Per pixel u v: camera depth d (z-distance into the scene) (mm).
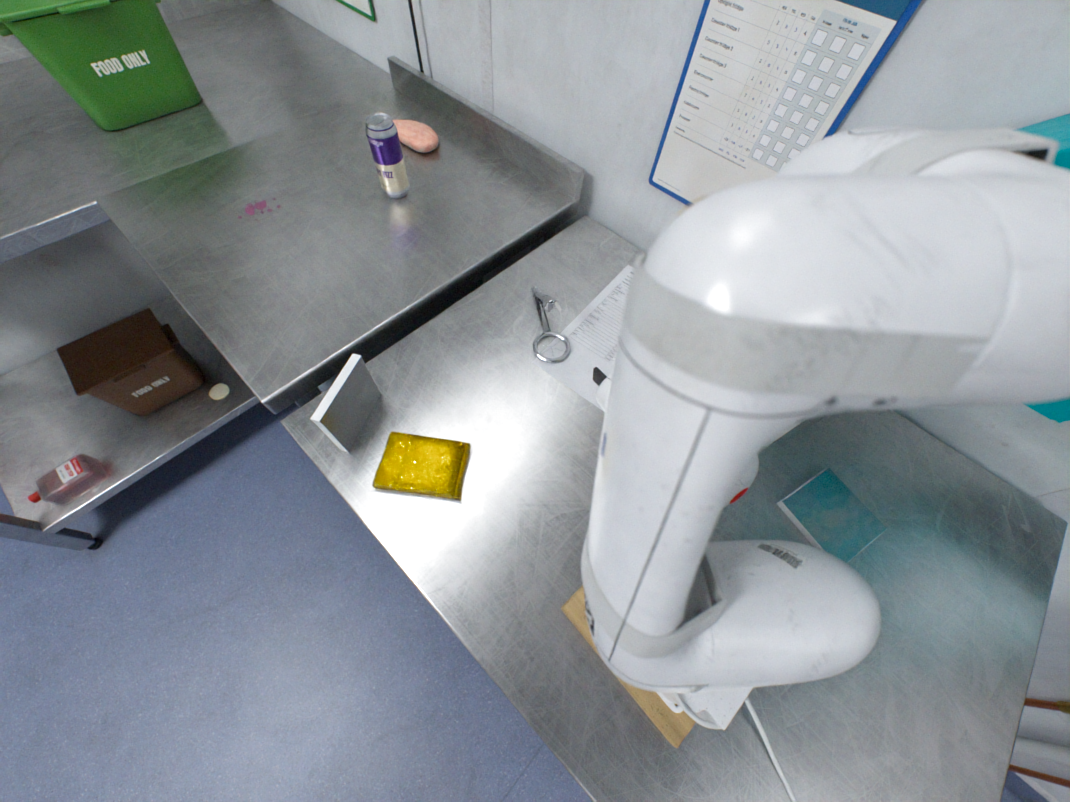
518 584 493
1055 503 600
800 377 113
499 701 1146
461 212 786
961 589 519
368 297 667
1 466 1192
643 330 135
